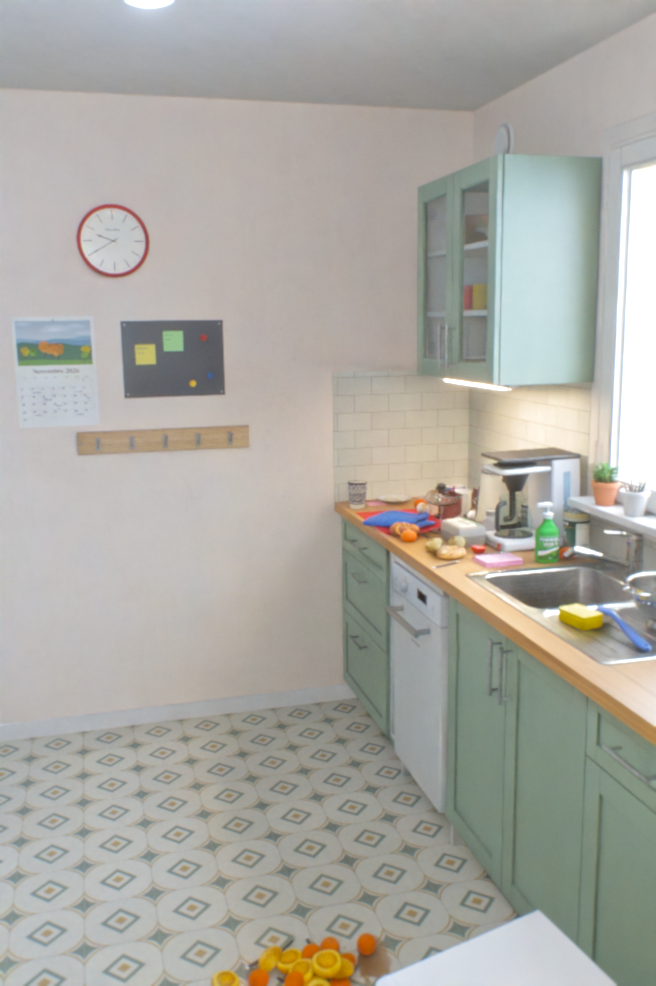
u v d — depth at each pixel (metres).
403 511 3.472
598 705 1.959
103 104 3.382
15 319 3.429
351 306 3.762
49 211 3.398
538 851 2.297
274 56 2.937
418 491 3.978
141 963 2.397
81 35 2.698
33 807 3.182
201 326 3.609
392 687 3.427
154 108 3.431
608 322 2.866
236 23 2.609
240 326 3.657
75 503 3.610
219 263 3.593
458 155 3.767
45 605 3.650
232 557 3.817
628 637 2.159
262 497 3.805
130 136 3.426
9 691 3.673
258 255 3.627
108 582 3.700
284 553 3.874
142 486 3.667
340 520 3.913
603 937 2.013
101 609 3.712
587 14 2.572
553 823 2.209
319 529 3.896
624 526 2.862
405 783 3.312
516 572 2.755
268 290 3.661
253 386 3.714
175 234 3.530
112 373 3.560
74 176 3.400
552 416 3.260
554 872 2.220
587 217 2.868
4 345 3.439
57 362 3.495
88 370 3.530
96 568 3.677
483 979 1.549
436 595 2.802
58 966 2.390
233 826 3.044
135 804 3.192
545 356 2.914
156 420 3.636
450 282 3.170
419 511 3.552
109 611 3.722
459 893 2.672
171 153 3.474
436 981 1.557
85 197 3.422
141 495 3.673
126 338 3.543
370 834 2.986
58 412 3.529
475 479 3.949
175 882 2.743
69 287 3.463
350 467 3.877
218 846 2.929
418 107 3.666
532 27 2.680
